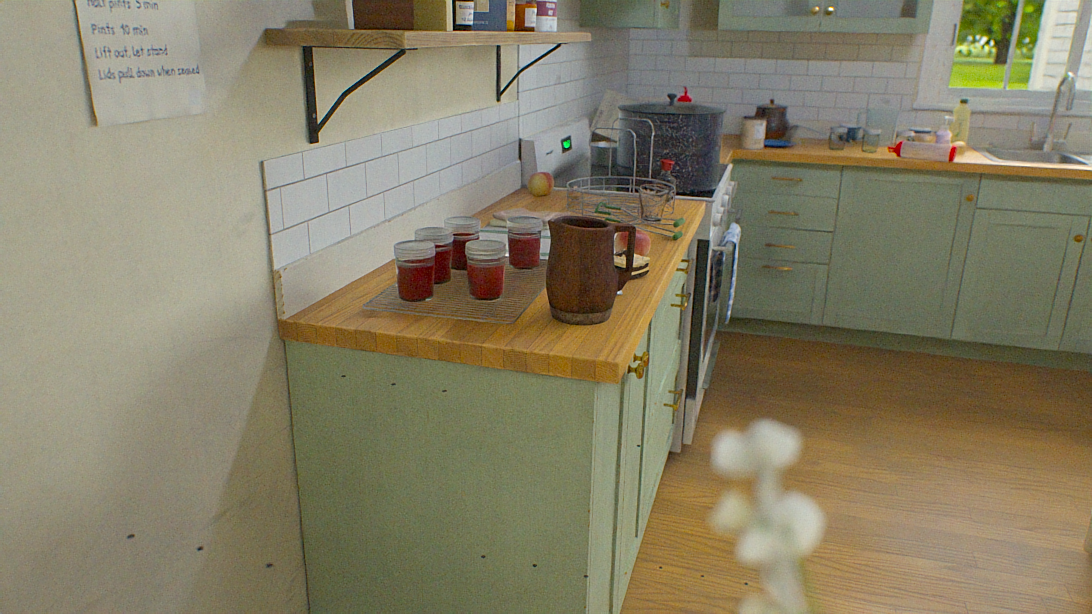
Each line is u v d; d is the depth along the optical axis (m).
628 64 4.271
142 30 1.073
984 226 3.504
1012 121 3.859
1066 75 3.583
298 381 1.484
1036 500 2.611
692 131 2.524
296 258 1.474
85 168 1.012
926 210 3.557
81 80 0.992
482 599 1.520
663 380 2.322
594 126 3.513
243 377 1.369
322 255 1.535
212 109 1.224
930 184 3.520
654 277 1.729
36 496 0.994
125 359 1.110
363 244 1.685
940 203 3.532
